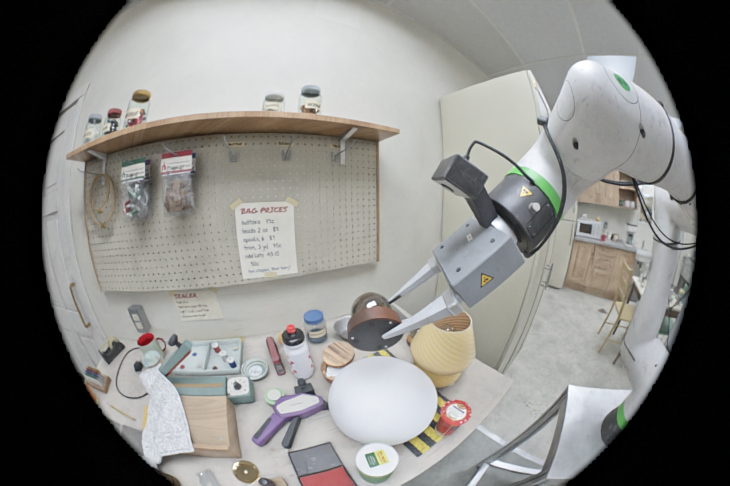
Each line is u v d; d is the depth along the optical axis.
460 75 1.051
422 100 0.888
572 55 0.498
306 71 0.582
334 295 0.780
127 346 0.225
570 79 0.072
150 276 0.356
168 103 0.337
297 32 0.515
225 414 0.212
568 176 0.140
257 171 0.536
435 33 0.876
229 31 0.371
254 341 0.572
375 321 0.220
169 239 0.400
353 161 0.702
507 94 0.594
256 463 0.131
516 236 0.193
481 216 0.208
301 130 0.563
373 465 0.124
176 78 0.323
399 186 0.877
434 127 0.953
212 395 0.250
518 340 0.865
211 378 0.302
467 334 0.368
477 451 0.444
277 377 0.430
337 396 0.248
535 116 0.515
